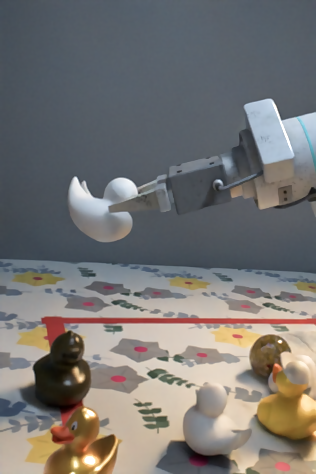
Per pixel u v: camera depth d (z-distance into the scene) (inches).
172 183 27.01
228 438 28.69
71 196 28.22
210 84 62.80
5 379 33.92
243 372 39.62
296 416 32.01
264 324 49.29
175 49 61.08
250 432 29.15
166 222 61.78
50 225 57.24
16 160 55.70
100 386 34.77
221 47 63.05
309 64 67.37
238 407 34.88
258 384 38.23
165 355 40.30
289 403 32.63
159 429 31.27
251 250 65.84
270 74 65.51
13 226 55.94
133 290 52.54
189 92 61.94
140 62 59.73
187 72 61.73
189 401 34.66
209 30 62.41
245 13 63.91
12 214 55.85
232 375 38.91
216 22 62.67
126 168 59.79
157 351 40.73
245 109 28.74
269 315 51.71
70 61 57.07
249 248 65.73
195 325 46.58
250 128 28.11
